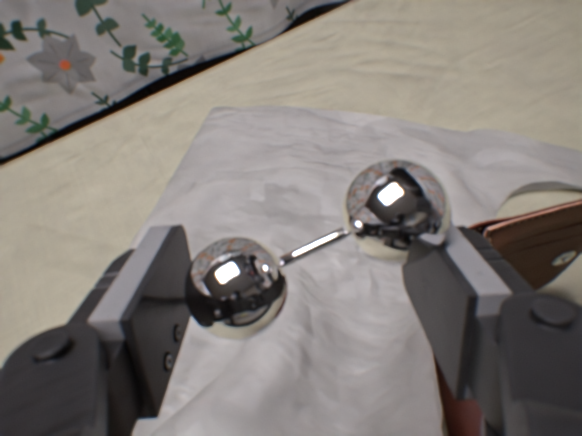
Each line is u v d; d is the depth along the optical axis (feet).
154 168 1.359
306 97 1.453
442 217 0.231
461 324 0.220
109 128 1.512
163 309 0.265
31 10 1.280
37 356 0.180
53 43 1.364
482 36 1.502
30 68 1.376
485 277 0.221
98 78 1.507
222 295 0.233
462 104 1.321
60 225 1.275
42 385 0.171
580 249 0.809
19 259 1.221
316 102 1.430
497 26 1.522
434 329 0.268
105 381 0.186
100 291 0.261
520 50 1.428
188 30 1.555
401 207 0.224
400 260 0.240
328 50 1.591
